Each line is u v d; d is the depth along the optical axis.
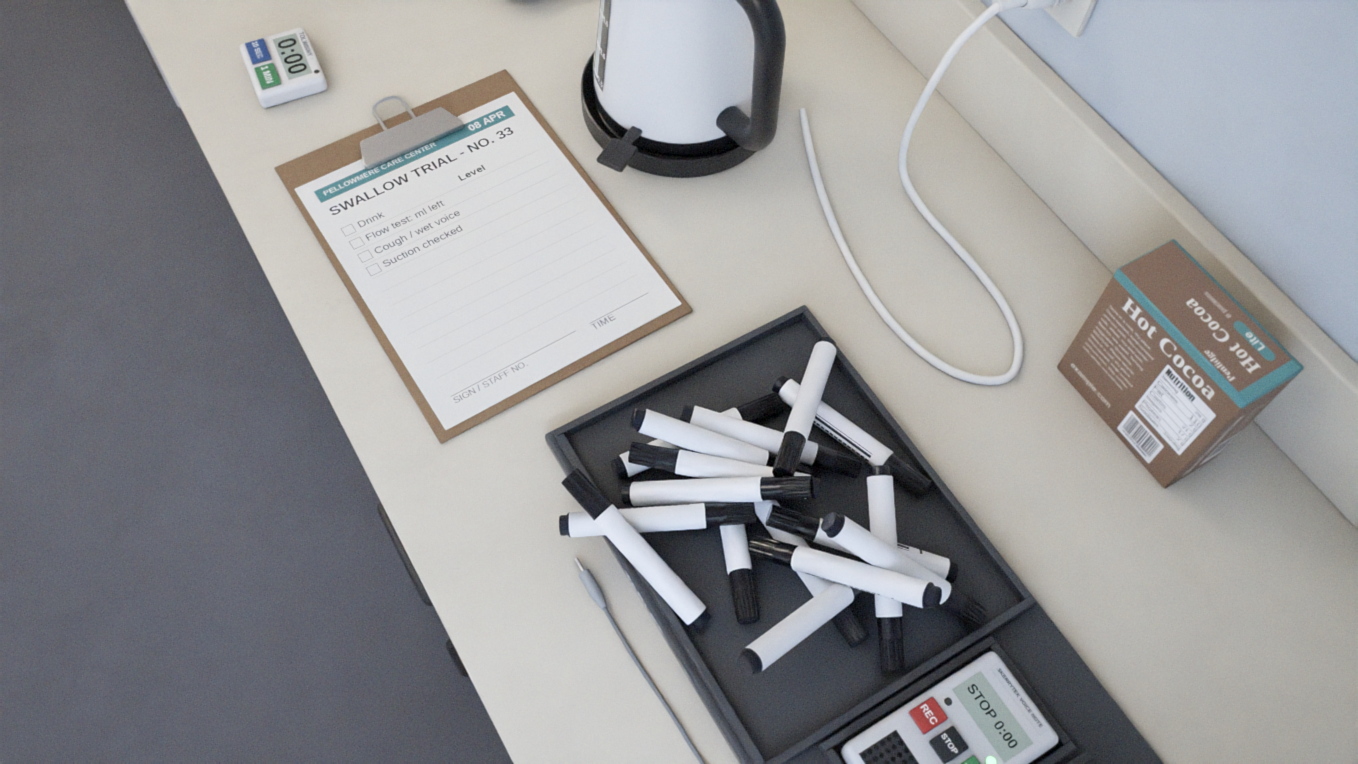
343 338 0.899
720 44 0.892
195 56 1.051
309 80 1.015
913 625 0.778
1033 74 0.928
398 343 0.892
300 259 0.936
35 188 2.105
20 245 2.038
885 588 0.730
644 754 0.742
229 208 2.092
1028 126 0.959
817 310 0.924
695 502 0.795
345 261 0.931
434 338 0.895
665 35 0.880
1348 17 0.688
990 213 0.980
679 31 0.875
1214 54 0.786
